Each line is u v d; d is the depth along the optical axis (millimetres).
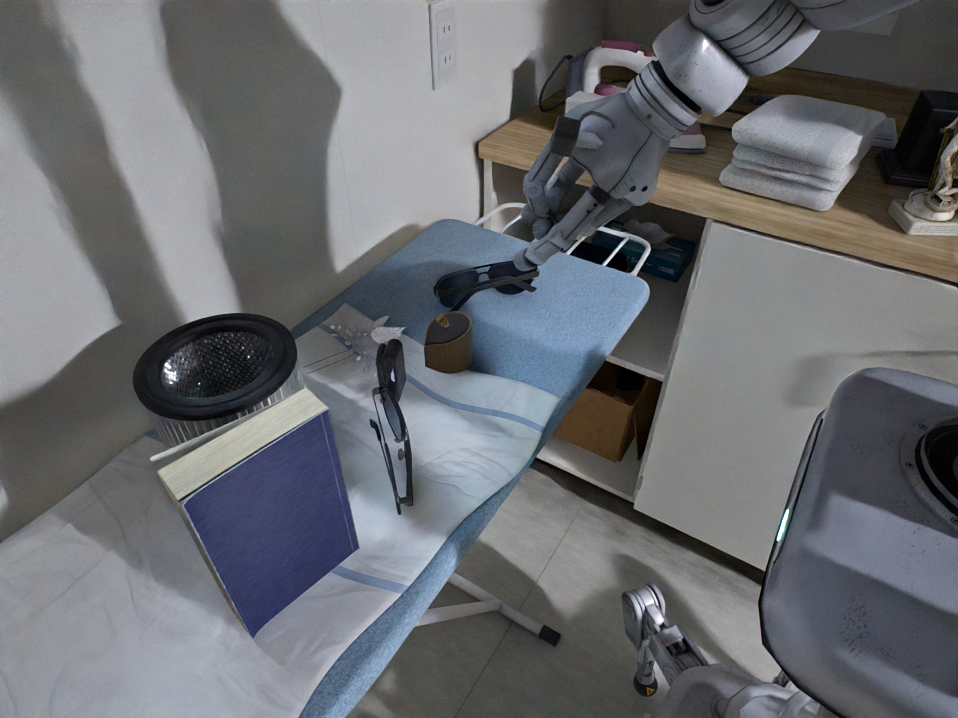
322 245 889
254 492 424
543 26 1201
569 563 1468
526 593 1413
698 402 1191
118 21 559
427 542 559
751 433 1166
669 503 1400
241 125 705
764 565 1348
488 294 845
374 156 916
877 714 377
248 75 690
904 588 398
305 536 490
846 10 398
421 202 1061
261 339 602
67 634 500
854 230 887
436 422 669
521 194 1312
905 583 401
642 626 1164
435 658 1306
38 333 596
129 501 595
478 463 626
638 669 1223
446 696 1251
